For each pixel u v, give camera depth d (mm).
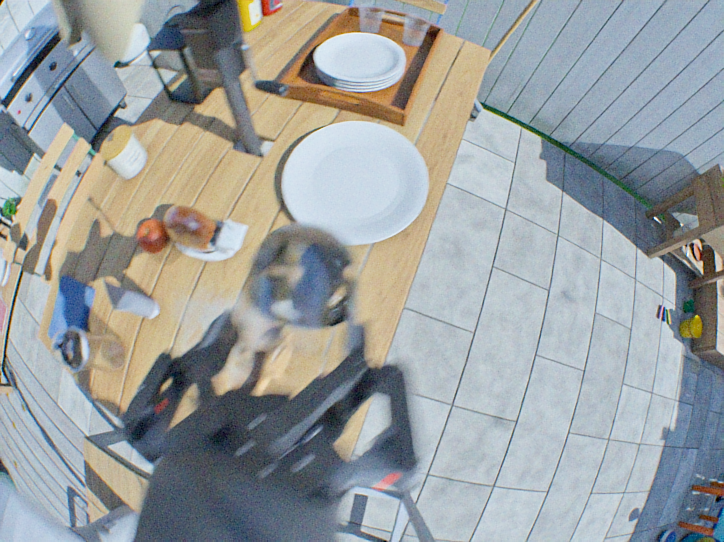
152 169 510
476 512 1128
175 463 64
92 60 734
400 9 1173
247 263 511
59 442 732
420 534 693
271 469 94
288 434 101
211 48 283
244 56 334
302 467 97
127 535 327
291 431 102
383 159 599
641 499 1261
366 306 533
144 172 504
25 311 824
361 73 605
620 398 1387
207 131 555
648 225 1740
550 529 1147
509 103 1559
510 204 1521
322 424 117
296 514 69
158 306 457
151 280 464
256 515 60
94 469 409
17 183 776
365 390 151
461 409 1237
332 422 139
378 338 523
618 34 873
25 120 458
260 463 95
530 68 1285
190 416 106
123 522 345
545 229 1534
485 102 1617
